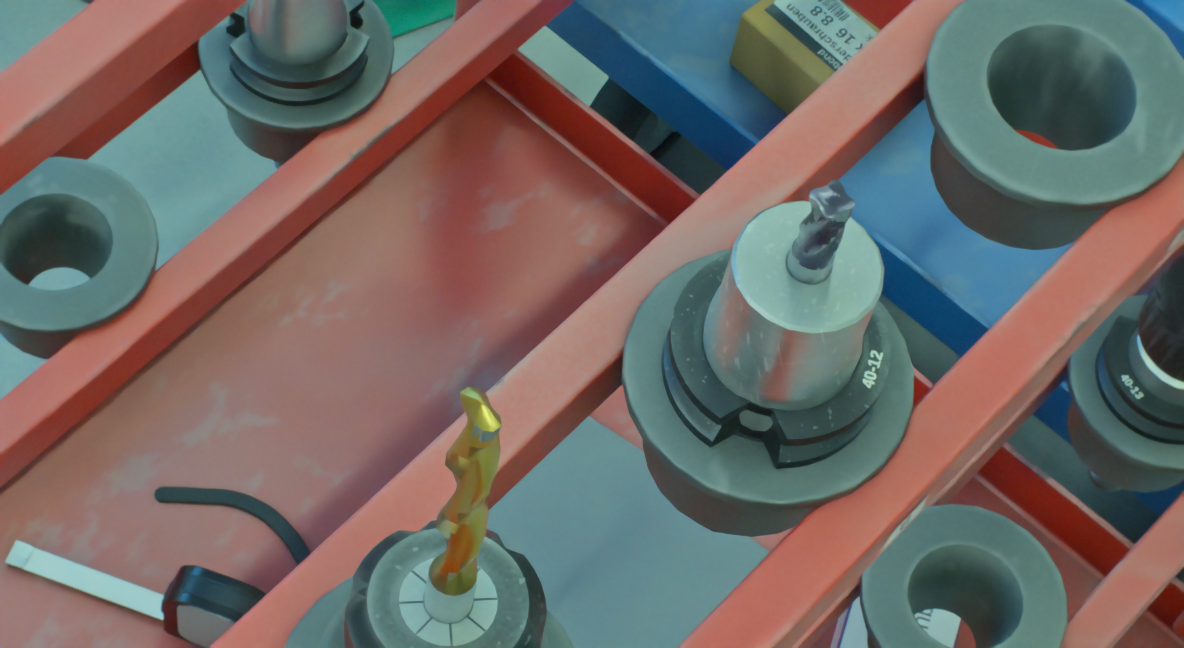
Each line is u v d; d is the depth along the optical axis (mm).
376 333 1582
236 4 888
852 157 878
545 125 1662
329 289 1593
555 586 1510
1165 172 861
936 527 1151
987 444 1180
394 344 1580
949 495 1180
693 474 792
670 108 1661
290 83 1200
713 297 790
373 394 1564
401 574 691
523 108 1666
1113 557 1539
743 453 797
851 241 761
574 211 1636
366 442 1549
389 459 1545
